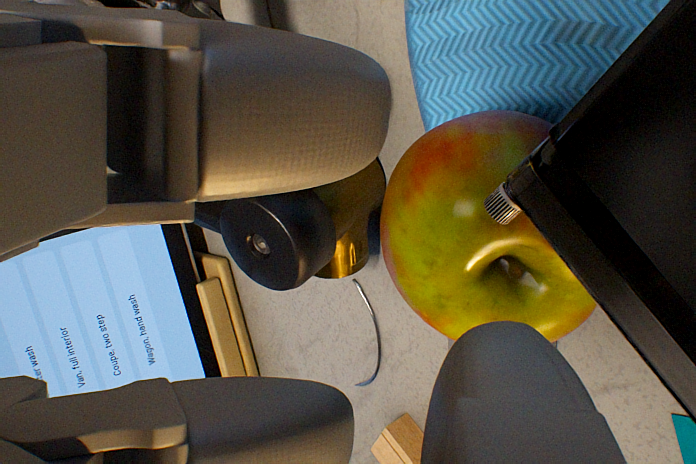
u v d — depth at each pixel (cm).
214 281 49.0
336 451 13.7
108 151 11.5
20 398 12.3
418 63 31.2
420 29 30.5
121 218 10.6
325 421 13.5
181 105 10.5
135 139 11.5
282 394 13.5
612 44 24.8
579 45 25.7
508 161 22.8
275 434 12.9
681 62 14.2
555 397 8.2
